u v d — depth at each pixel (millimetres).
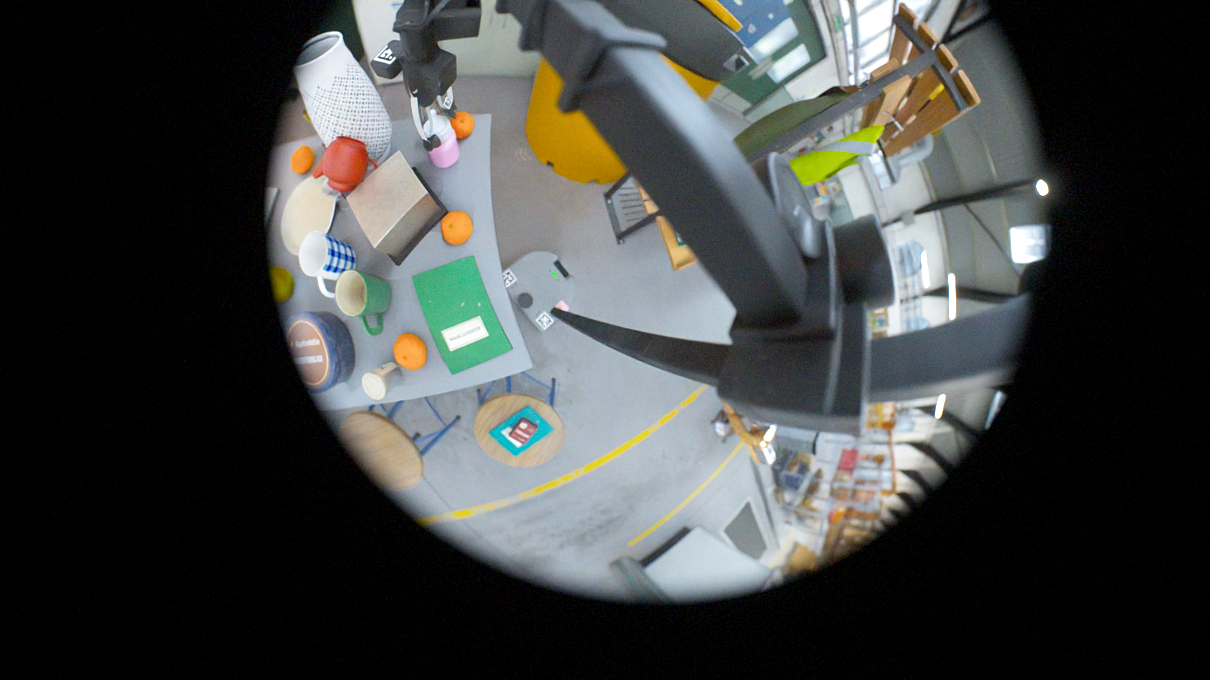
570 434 717
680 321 1445
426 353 197
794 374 84
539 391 758
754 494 995
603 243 1319
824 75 3024
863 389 51
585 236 1261
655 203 118
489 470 353
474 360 251
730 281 118
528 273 855
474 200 366
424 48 92
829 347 81
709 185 93
